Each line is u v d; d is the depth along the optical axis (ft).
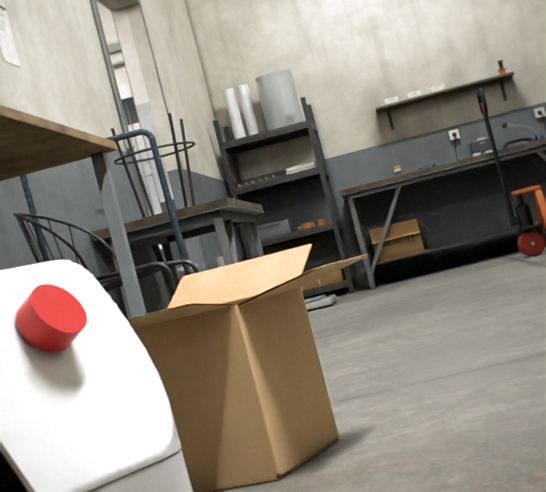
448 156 34.125
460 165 31.418
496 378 8.275
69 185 17.653
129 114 30.293
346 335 16.357
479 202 34.034
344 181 34.491
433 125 34.167
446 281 25.375
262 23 34.729
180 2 33.982
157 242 20.965
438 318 15.274
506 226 33.950
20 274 2.458
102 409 2.325
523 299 14.919
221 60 34.886
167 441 2.376
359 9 34.386
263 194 34.780
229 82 34.865
